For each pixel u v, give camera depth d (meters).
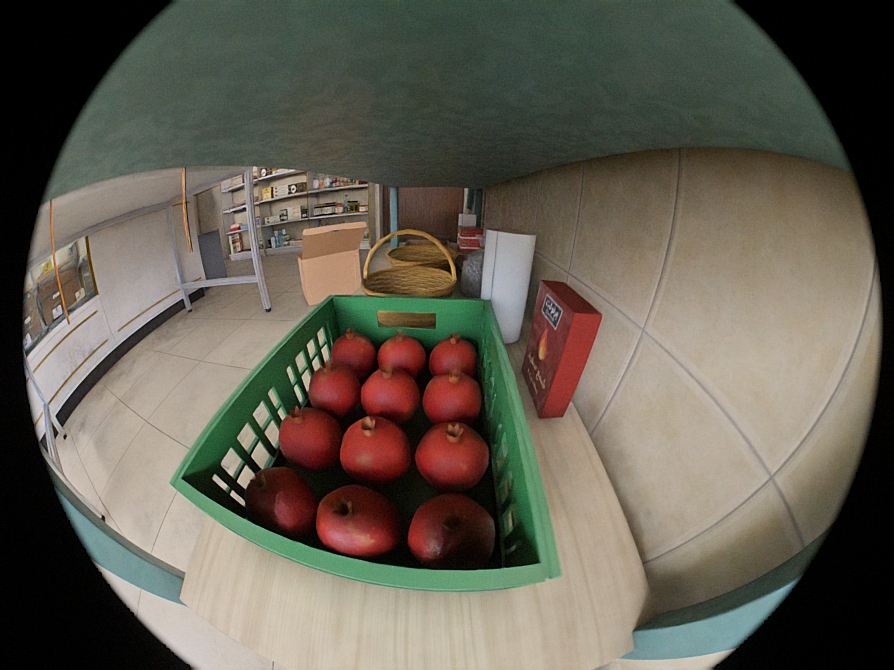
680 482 0.159
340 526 0.145
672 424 0.197
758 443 0.077
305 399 0.334
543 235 0.617
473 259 0.755
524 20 0.050
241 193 2.289
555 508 0.232
